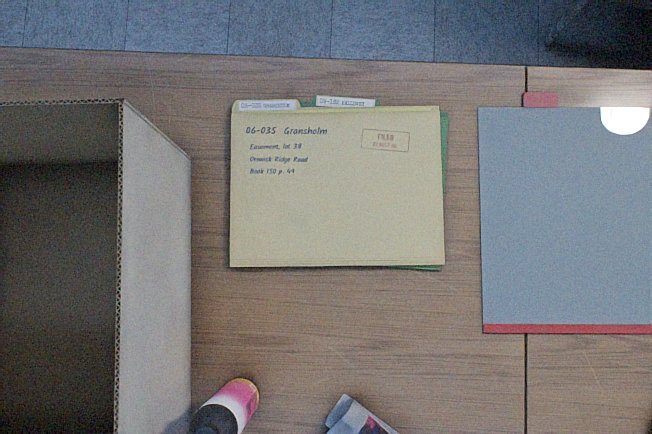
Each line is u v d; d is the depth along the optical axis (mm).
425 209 772
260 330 766
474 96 802
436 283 771
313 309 769
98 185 788
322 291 771
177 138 800
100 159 775
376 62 810
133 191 560
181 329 720
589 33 1624
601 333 760
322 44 1630
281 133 787
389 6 1641
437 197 774
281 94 806
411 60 1621
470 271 772
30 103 544
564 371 755
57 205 786
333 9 1642
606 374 753
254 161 783
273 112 793
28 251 778
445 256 775
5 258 778
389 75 807
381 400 753
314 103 803
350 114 790
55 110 562
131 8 1650
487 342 760
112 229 781
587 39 1622
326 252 767
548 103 795
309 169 781
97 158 769
